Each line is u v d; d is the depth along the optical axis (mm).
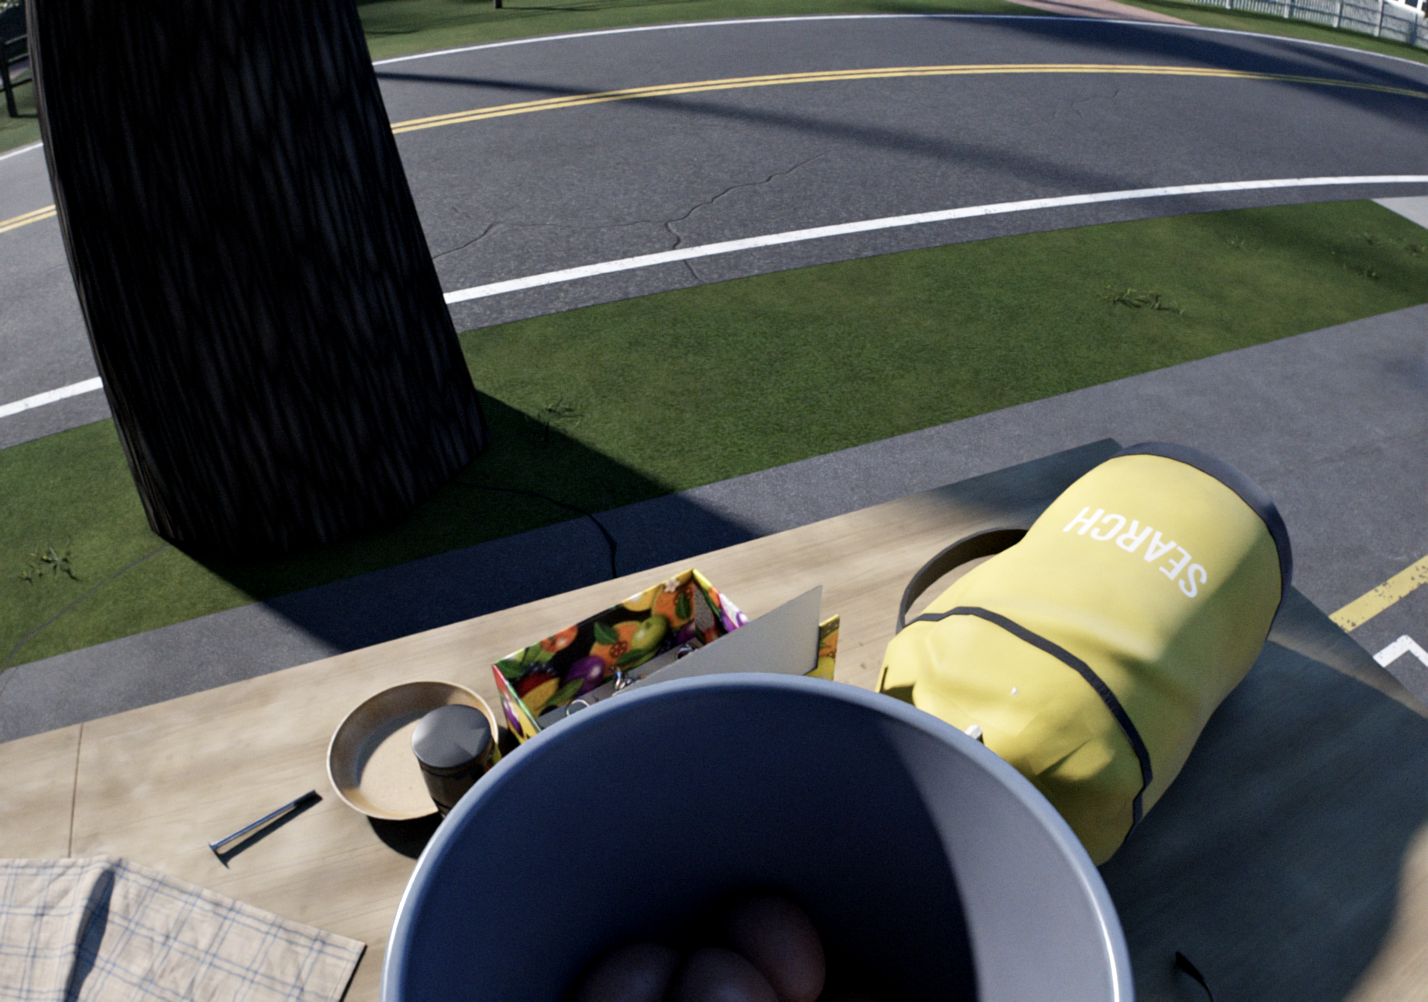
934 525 987
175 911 607
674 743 465
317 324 2097
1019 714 544
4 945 554
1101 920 343
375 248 2188
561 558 2349
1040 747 536
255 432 2162
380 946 602
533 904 446
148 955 573
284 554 2362
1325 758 710
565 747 432
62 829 656
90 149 1711
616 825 476
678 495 2561
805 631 622
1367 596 2164
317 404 2198
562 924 473
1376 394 3049
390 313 2283
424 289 2371
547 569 2315
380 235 2192
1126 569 623
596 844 473
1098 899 350
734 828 508
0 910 580
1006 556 662
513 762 415
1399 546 2327
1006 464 2669
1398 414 2934
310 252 2022
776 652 614
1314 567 2268
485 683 811
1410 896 586
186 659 2044
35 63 1653
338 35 1914
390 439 2376
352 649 2085
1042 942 385
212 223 1870
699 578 798
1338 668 795
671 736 461
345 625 2150
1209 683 606
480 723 599
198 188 1817
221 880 635
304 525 2346
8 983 527
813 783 482
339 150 2013
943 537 970
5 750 717
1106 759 529
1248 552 658
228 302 1976
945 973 473
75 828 659
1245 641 651
